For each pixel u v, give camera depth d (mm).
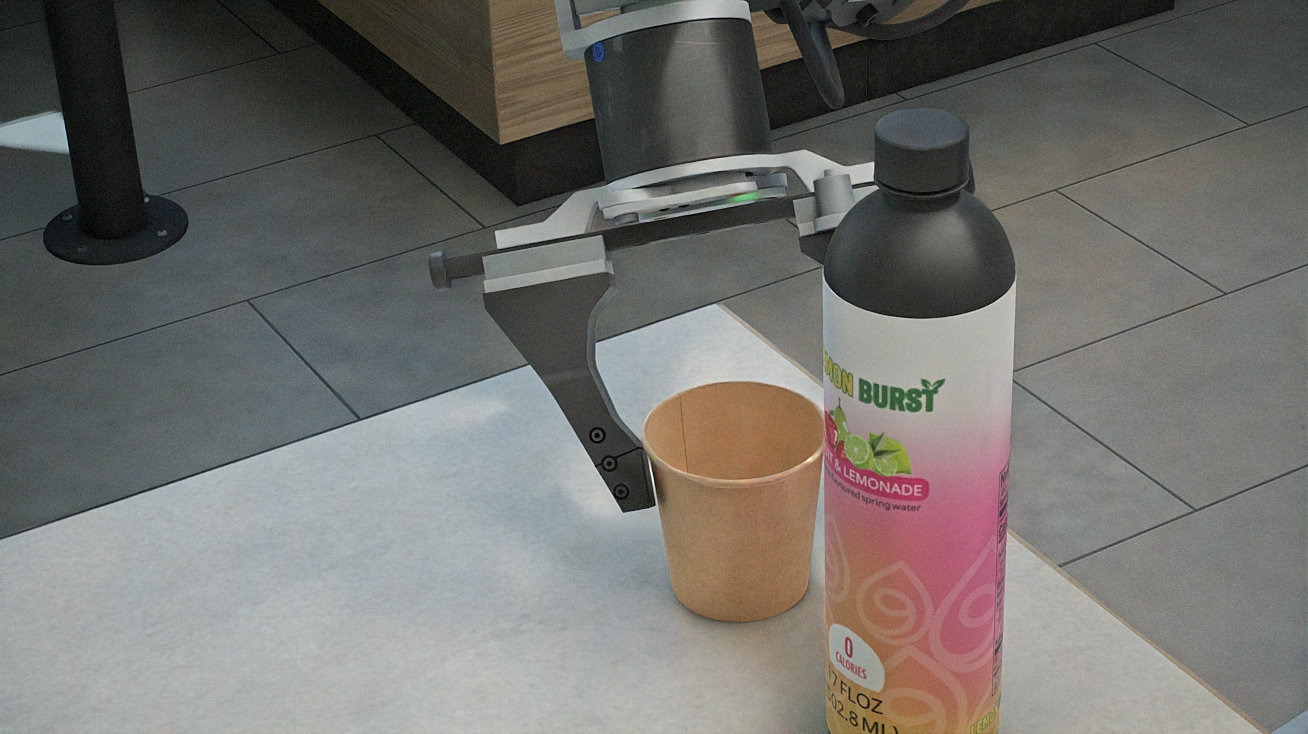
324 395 2710
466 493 927
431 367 2751
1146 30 3419
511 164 3036
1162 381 2669
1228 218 2965
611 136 832
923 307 689
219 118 3299
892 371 701
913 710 760
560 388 837
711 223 841
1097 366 2699
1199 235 2933
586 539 899
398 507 921
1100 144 3138
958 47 3304
